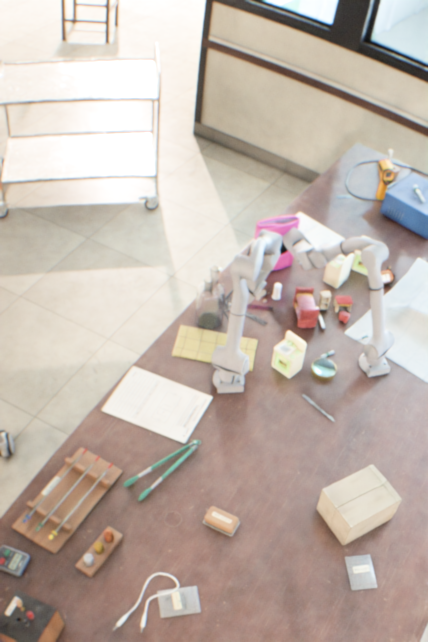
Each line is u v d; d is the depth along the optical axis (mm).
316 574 1927
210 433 2053
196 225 3770
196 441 1990
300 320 2347
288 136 4047
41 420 2861
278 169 4269
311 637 1830
